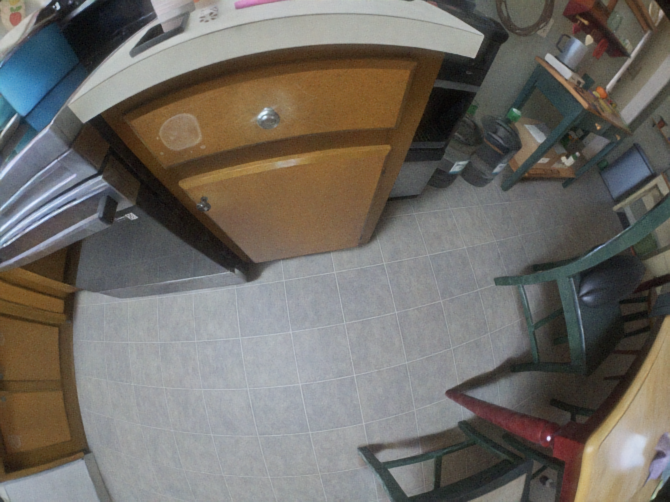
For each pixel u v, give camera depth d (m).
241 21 0.149
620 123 0.487
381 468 0.544
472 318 0.916
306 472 0.680
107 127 0.217
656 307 0.241
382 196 0.601
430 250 1.034
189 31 0.155
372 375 0.843
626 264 0.327
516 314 0.912
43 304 0.606
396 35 0.179
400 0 0.203
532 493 0.488
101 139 0.209
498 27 0.300
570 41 0.370
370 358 0.869
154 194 0.370
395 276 0.991
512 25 0.439
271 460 0.698
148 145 0.265
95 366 0.778
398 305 0.946
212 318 0.919
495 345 0.865
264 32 0.161
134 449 0.634
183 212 0.470
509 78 0.744
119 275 0.569
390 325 0.916
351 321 0.924
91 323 0.865
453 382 0.817
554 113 0.917
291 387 0.825
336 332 0.908
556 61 0.491
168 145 0.281
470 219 1.097
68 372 0.693
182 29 0.150
